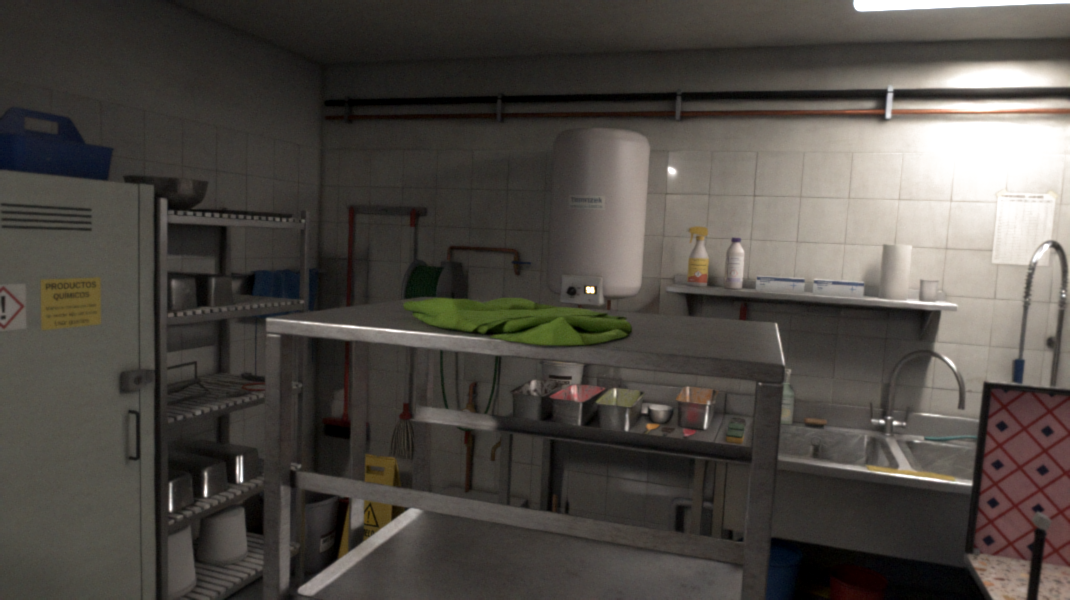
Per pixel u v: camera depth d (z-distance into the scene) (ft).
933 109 10.043
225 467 9.759
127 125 9.464
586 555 3.852
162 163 10.053
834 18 9.338
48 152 7.261
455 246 12.528
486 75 12.299
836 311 10.728
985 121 9.962
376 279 13.267
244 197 11.637
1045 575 7.214
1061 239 9.758
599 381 11.969
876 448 10.093
